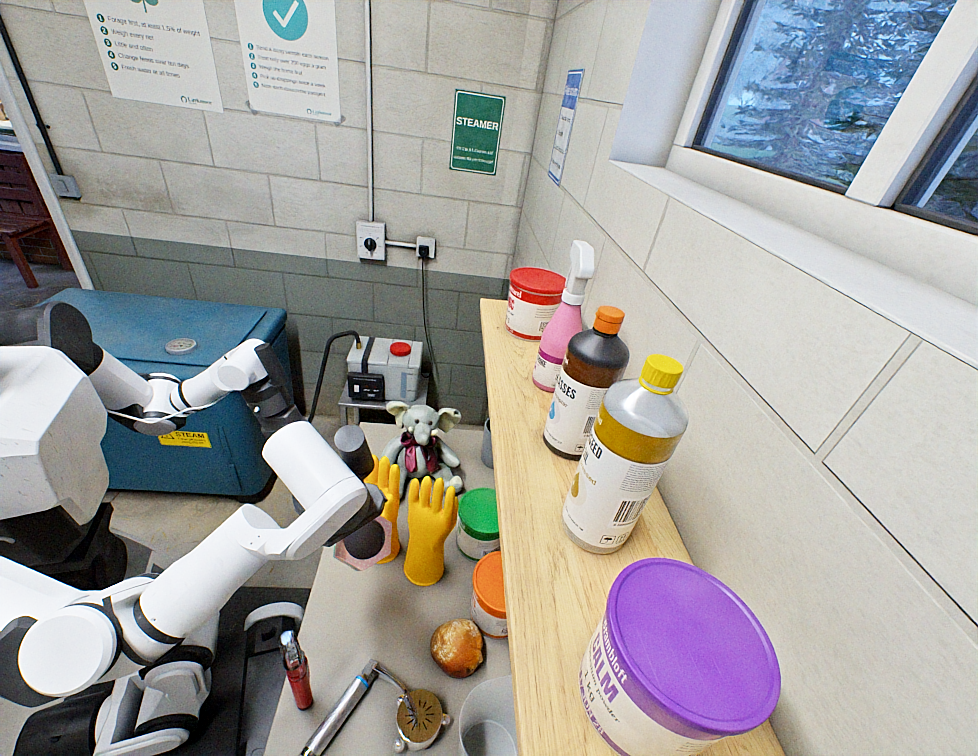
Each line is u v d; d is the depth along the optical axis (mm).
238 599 1738
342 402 2201
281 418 1005
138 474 1922
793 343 414
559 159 1375
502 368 845
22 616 420
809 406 391
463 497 995
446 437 1340
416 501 852
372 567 962
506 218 2065
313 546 490
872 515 328
